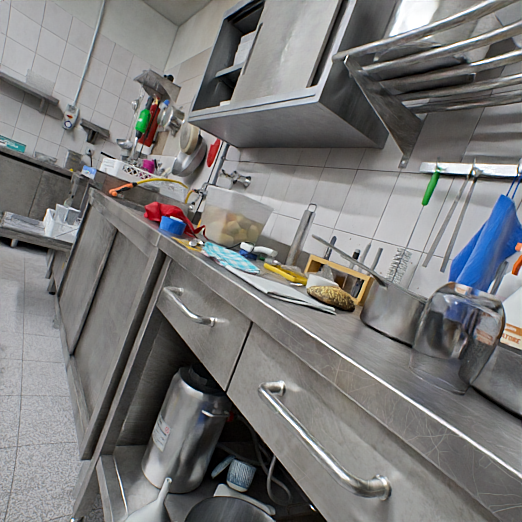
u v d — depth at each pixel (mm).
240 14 1992
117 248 1506
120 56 4129
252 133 1877
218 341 715
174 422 994
